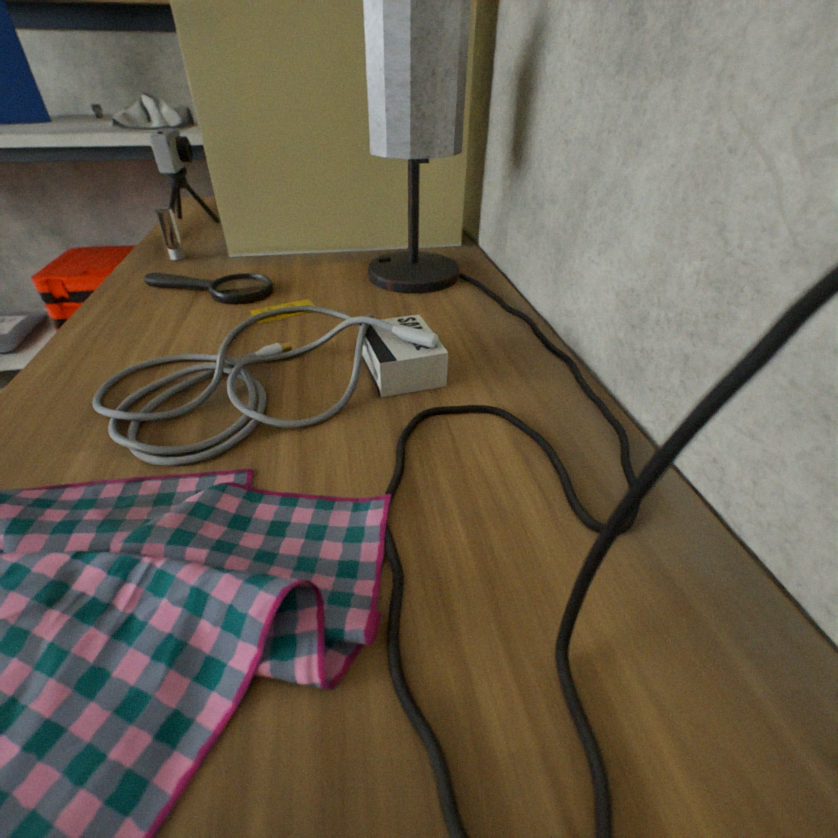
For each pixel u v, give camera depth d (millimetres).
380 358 447
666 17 355
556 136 537
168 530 310
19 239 1835
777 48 273
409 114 546
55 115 1547
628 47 401
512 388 480
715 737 234
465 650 267
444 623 280
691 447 375
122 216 1851
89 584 279
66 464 384
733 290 320
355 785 217
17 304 1974
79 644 257
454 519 343
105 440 409
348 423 432
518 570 309
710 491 359
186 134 1282
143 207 1846
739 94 301
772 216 287
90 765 221
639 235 411
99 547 312
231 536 322
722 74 312
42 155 1281
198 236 873
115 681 249
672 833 205
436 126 558
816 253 263
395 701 245
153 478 370
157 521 316
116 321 591
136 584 276
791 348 283
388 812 209
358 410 448
